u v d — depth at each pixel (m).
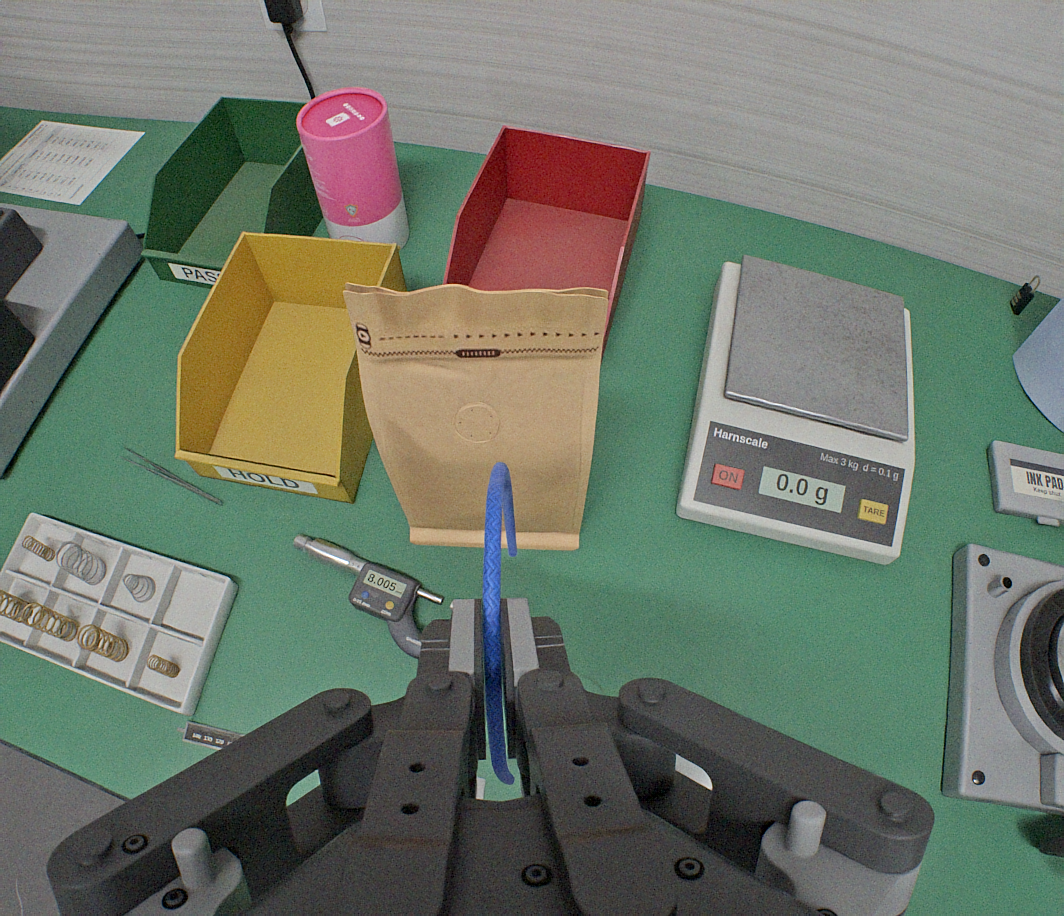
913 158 0.643
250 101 0.681
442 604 0.528
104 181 0.762
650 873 0.071
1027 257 0.698
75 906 0.070
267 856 0.095
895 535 0.527
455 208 0.732
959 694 0.480
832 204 0.728
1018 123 0.569
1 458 0.547
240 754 0.100
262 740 0.104
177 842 0.079
